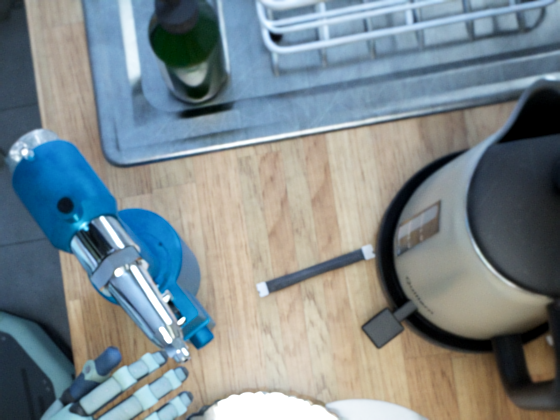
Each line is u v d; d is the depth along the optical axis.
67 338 1.654
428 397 0.684
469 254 0.489
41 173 0.423
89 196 0.419
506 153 0.465
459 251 0.500
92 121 0.719
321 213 0.695
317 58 0.700
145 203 0.713
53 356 1.425
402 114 0.683
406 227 0.610
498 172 0.464
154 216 0.580
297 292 0.697
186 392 0.541
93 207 0.420
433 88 0.682
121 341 0.715
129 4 0.718
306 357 0.696
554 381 0.495
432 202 0.550
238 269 0.703
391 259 0.665
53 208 0.420
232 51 0.708
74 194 0.418
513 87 0.673
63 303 1.656
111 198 0.431
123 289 0.415
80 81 0.720
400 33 0.669
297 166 0.697
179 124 0.707
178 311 0.571
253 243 0.702
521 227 0.461
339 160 0.693
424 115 0.684
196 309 0.576
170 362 0.710
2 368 1.416
